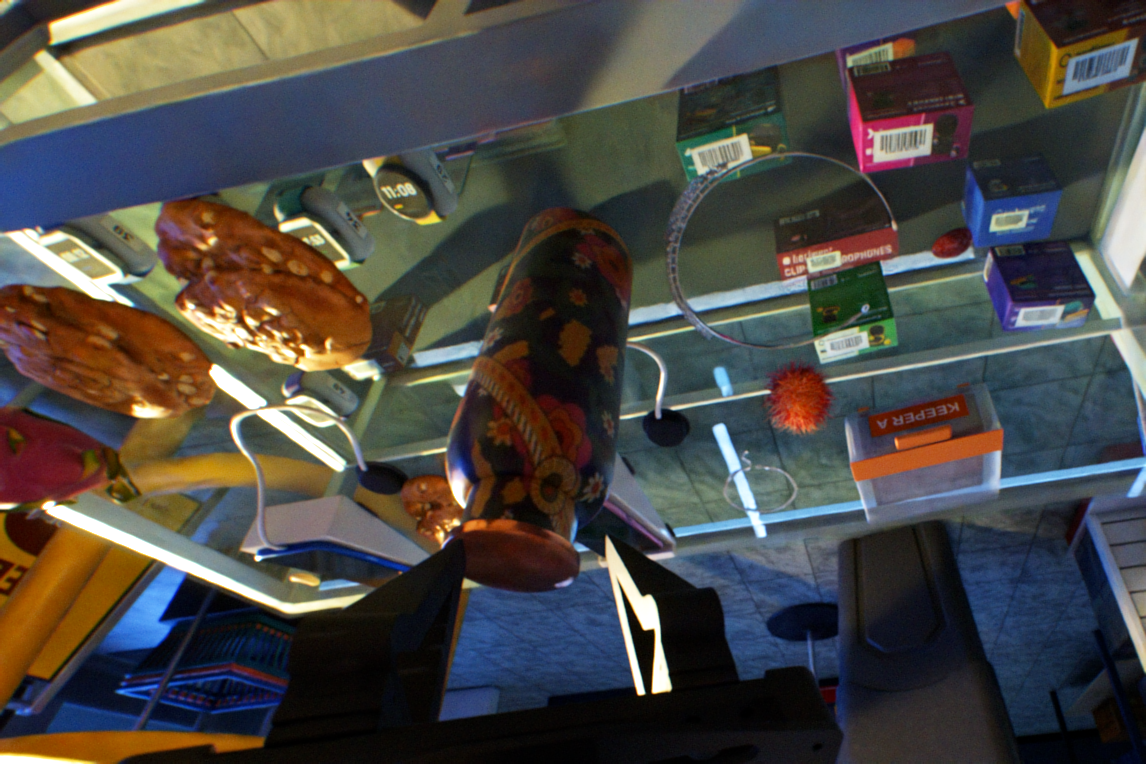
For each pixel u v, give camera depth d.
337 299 0.366
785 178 0.758
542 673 3.622
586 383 0.278
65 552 1.240
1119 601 2.082
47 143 0.314
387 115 0.309
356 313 0.376
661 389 0.465
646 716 0.144
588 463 0.264
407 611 0.156
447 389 1.646
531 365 0.265
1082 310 0.592
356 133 0.315
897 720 1.917
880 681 2.036
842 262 0.774
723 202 0.778
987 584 2.943
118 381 0.400
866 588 2.292
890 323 0.591
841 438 1.934
